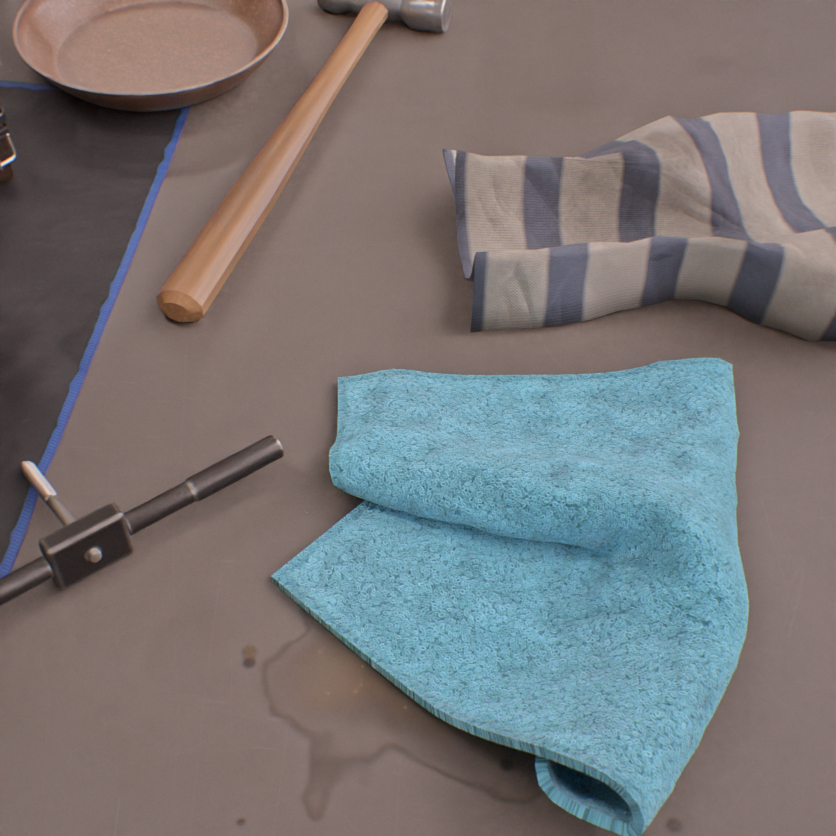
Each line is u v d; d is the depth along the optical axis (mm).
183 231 652
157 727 471
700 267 600
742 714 475
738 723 473
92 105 721
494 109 720
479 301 589
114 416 570
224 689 482
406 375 576
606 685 456
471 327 599
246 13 770
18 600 507
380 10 761
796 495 542
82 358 593
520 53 757
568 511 497
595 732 433
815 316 584
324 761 463
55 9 760
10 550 522
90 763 462
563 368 590
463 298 620
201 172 683
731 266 593
